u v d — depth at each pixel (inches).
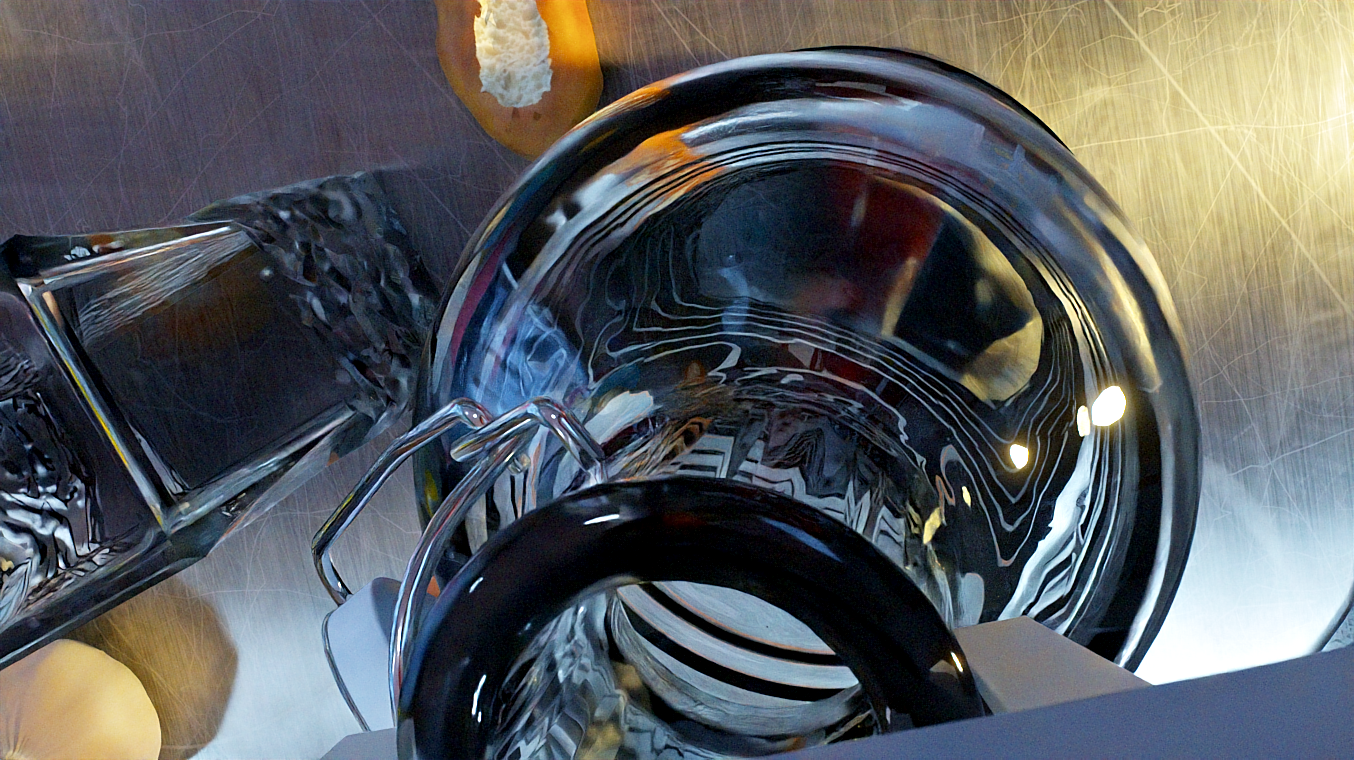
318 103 16.34
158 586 17.76
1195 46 15.01
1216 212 15.31
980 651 4.92
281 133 16.47
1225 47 14.98
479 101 15.11
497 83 15.09
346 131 16.36
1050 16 15.15
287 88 16.36
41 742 16.62
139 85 16.58
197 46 16.40
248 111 16.47
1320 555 15.85
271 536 17.43
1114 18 15.07
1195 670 16.27
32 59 16.69
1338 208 15.13
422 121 16.23
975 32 15.28
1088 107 15.28
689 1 15.60
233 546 17.52
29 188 17.00
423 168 16.33
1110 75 15.18
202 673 17.91
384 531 17.22
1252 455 15.74
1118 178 15.37
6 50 16.71
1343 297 15.30
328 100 16.32
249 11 16.25
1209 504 15.90
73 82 16.67
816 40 15.51
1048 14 15.15
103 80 16.62
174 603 17.78
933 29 15.33
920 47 15.38
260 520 17.41
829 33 15.48
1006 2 15.18
